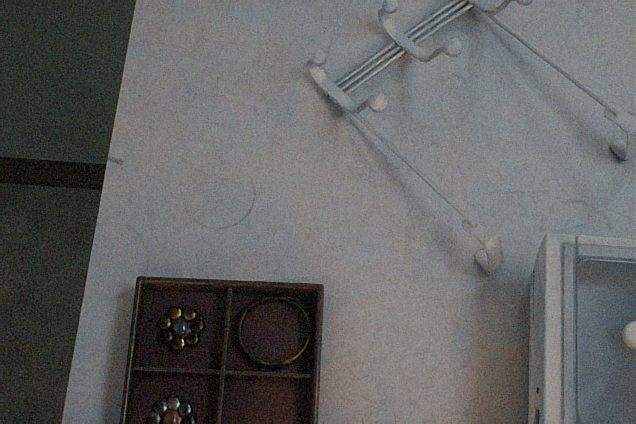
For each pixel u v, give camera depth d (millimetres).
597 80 1264
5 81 1894
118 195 1210
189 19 1298
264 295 1157
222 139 1236
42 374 2081
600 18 1297
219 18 1298
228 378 1119
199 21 1297
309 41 1286
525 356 1137
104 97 1916
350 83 1251
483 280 1169
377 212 1201
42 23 1727
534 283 1125
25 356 2094
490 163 1223
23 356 2094
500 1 1306
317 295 1134
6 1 1681
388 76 1267
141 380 1121
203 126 1243
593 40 1285
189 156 1228
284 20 1297
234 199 1207
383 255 1181
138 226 1195
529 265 1176
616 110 1189
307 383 1120
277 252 1183
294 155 1228
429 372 1130
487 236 1135
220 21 1297
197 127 1242
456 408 1116
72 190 2230
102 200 1207
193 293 1158
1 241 2187
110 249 1185
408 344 1142
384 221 1196
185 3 1307
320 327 1119
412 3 1306
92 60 1812
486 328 1149
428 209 1202
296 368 1126
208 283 1138
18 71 1861
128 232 1192
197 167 1223
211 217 1199
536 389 1056
